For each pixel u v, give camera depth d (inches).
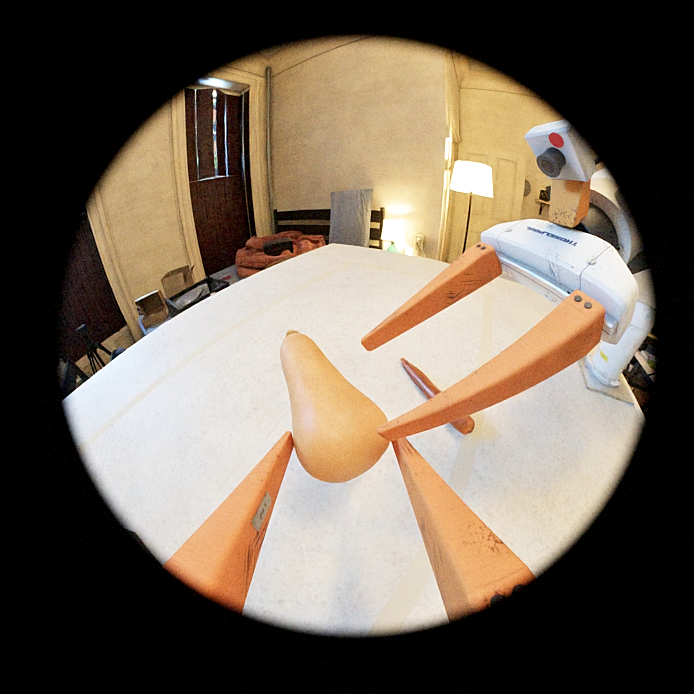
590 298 2.46
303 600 3.98
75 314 33.56
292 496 7.93
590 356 13.78
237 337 17.59
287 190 87.03
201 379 13.42
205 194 68.18
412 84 39.31
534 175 66.30
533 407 11.17
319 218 84.03
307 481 8.61
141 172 35.79
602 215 2.65
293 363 5.96
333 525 6.93
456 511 2.29
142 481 6.47
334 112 56.35
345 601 4.07
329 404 5.04
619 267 2.01
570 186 2.79
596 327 2.34
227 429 10.49
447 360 15.32
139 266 49.86
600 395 10.59
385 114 50.73
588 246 2.76
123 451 7.41
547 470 7.51
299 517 7.13
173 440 9.17
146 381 12.54
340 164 70.00
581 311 2.51
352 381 13.86
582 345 2.58
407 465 3.81
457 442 10.06
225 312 21.24
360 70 40.90
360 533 6.65
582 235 3.01
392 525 6.90
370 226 80.18
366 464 4.53
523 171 64.35
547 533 4.80
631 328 8.40
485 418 11.08
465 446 9.80
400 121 50.60
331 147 66.77
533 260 4.14
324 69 43.74
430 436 10.53
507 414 11.09
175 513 5.83
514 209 78.01
